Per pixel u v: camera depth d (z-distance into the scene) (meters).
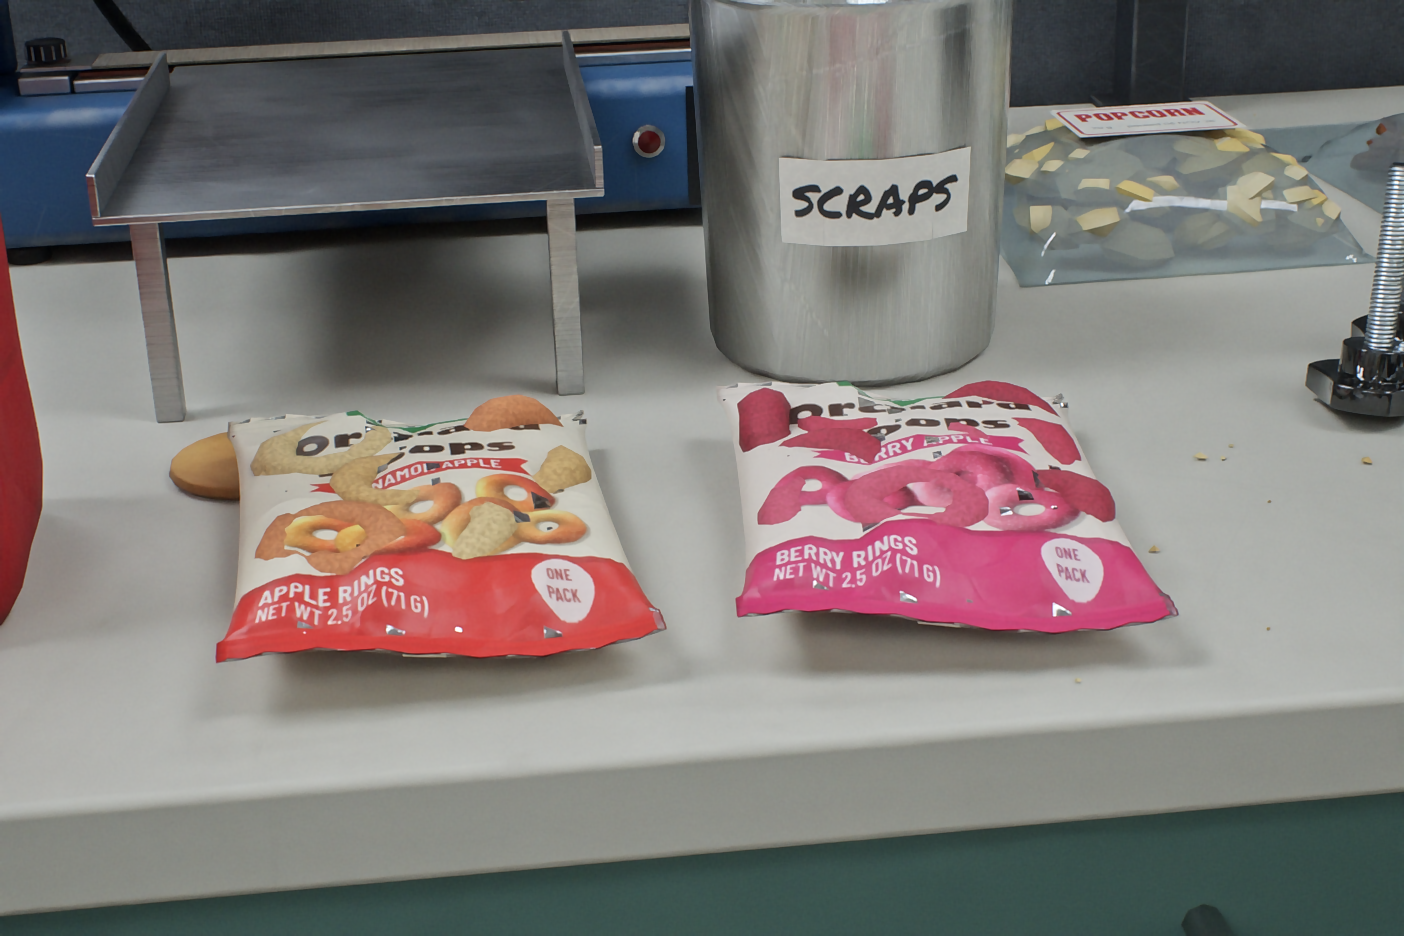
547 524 0.488
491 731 0.445
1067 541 0.475
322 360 0.661
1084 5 0.940
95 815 0.424
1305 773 0.454
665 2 0.918
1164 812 0.455
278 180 0.611
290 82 0.732
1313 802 0.490
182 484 0.565
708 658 0.472
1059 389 0.619
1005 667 0.464
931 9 0.579
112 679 0.471
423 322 0.692
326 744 0.442
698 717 0.448
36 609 0.504
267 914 0.469
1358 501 0.540
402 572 0.464
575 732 0.443
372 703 0.457
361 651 0.447
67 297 0.728
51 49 0.765
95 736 0.447
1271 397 0.609
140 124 0.660
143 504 0.561
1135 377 0.627
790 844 0.446
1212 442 0.579
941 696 0.453
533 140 0.646
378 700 0.458
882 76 0.583
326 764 0.434
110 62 0.769
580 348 0.621
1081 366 0.637
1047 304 0.691
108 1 0.810
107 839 0.427
